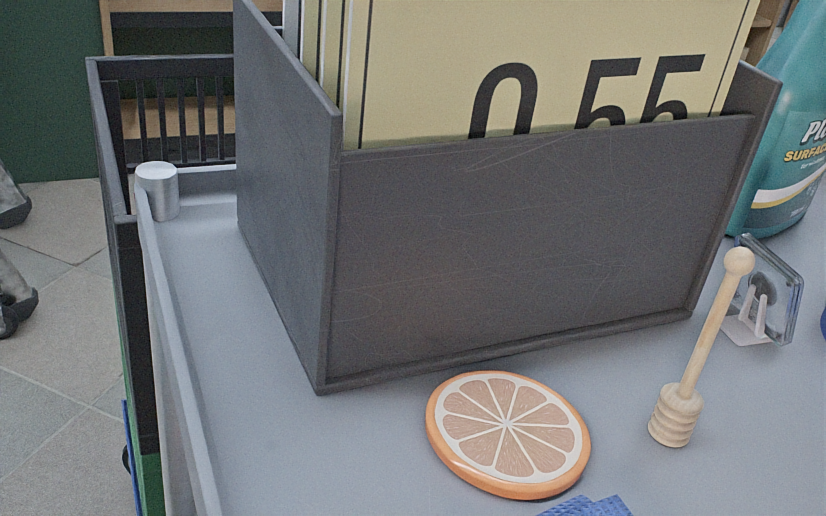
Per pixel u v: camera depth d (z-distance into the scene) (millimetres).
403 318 394
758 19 2749
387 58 328
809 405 431
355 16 313
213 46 2380
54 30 1967
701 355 368
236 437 368
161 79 1029
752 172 540
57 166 2160
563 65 366
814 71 505
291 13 395
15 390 1541
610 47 371
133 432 1160
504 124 371
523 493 352
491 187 369
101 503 1353
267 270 451
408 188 350
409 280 381
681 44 387
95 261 1905
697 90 408
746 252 336
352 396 397
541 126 381
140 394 814
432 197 359
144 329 771
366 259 364
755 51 2836
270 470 354
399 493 351
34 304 1675
